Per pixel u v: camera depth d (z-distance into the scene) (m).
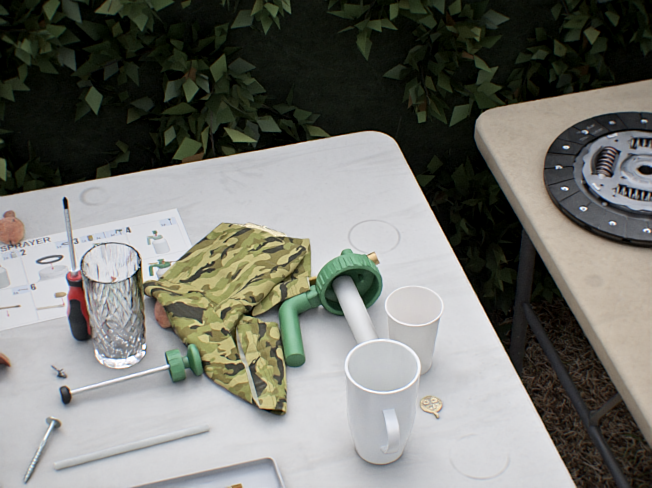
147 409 2.031
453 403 2.038
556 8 2.540
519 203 2.323
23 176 2.490
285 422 2.015
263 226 2.276
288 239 2.252
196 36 2.550
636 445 2.966
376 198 2.322
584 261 2.226
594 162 2.343
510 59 2.760
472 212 2.931
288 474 1.955
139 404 2.037
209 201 2.318
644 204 2.278
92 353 2.101
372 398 1.868
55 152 2.622
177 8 2.512
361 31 2.532
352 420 1.920
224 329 2.085
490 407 2.033
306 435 2.000
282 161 2.382
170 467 1.963
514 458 1.973
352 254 2.119
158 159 2.667
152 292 2.125
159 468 1.962
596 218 2.267
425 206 2.309
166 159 2.659
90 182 2.348
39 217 2.293
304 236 2.264
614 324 2.138
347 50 2.653
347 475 1.954
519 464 1.966
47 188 2.514
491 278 2.943
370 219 2.289
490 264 2.901
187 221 2.287
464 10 2.598
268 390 2.043
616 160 2.347
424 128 2.805
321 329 2.132
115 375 2.073
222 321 2.091
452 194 2.872
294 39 2.610
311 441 1.993
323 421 2.016
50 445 1.989
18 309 2.159
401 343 1.918
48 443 1.991
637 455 2.949
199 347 2.072
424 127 2.803
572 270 2.213
